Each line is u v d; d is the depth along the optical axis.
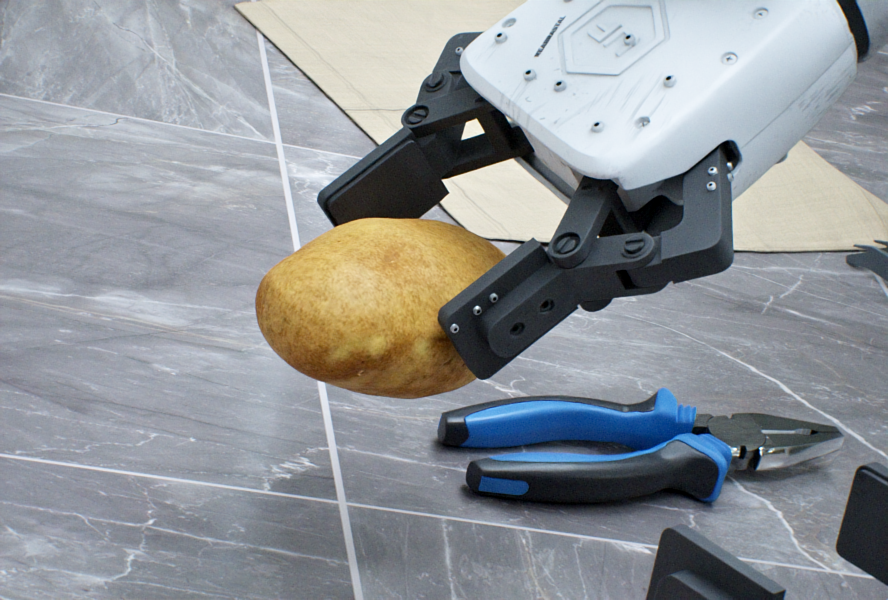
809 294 1.123
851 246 1.184
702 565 0.608
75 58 1.143
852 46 0.746
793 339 1.073
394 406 0.921
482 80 0.757
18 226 0.973
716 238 0.694
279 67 1.202
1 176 1.009
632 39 0.734
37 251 0.958
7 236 0.962
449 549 0.840
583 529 0.876
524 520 0.871
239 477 0.846
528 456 0.881
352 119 1.166
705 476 0.909
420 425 0.913
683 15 0.734
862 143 1.329
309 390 0.915
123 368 0.893
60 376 0.875
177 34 1.205
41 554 0.772
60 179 1.022
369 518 0.844
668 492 0.918
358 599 0.797
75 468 0.823
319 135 1.138
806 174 1.210
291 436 0.881
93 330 0.912
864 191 1.222
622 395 0.980
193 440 0.860
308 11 1.278
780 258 1.152
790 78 0.722
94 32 1.179
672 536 0.614
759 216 1.176
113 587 0.767
